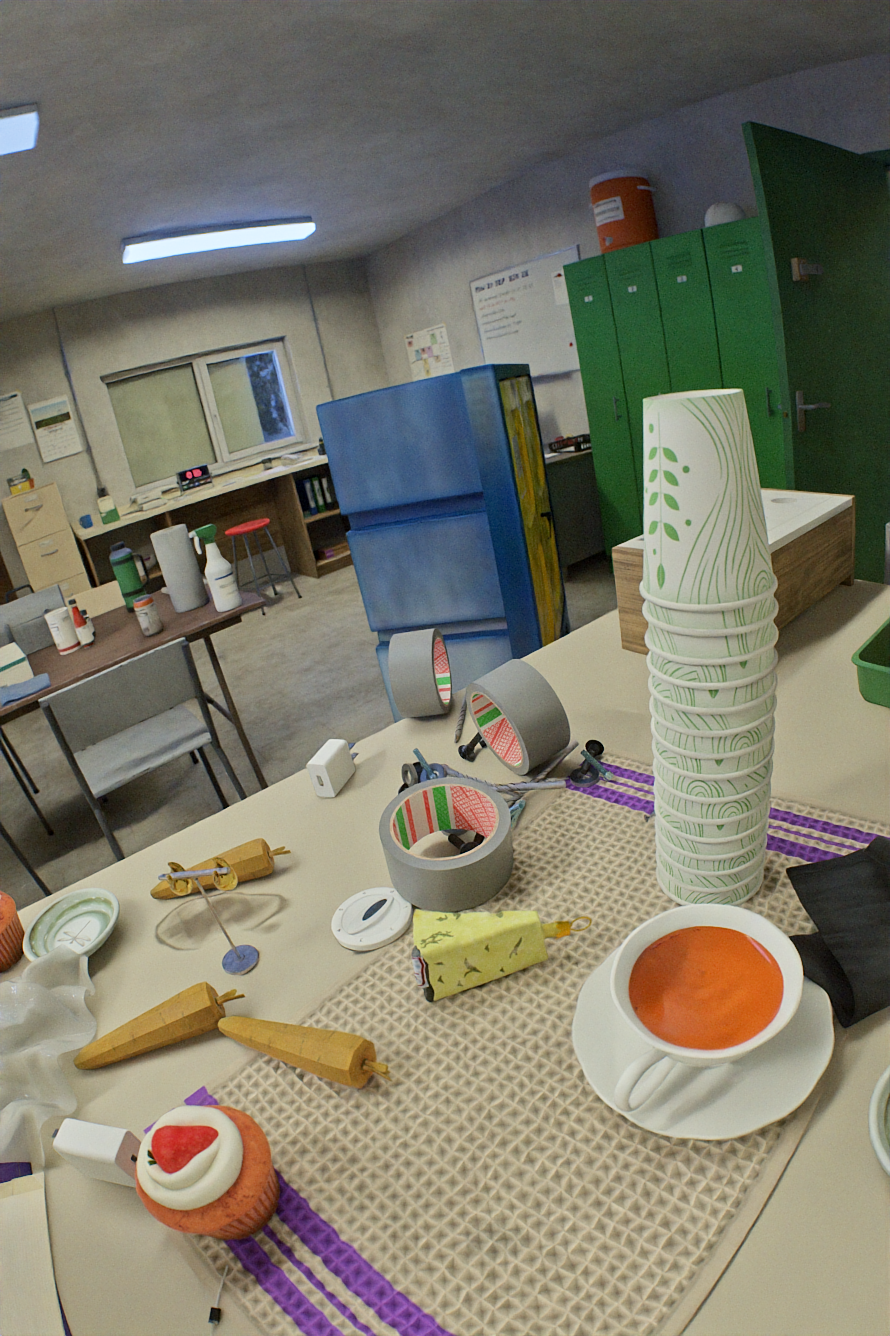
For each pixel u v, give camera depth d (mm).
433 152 2947
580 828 530
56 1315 197
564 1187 266
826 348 2084
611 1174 268
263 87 1850
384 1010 395
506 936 390
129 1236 256
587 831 524
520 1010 377
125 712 1617
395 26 1603
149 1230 261
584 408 4076
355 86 2016
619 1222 243
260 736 2799
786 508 815
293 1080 352
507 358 4411
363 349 5474
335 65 1809
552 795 579
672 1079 303
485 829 527
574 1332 195
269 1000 418
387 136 2612
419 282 4805
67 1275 227
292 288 4950
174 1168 240
